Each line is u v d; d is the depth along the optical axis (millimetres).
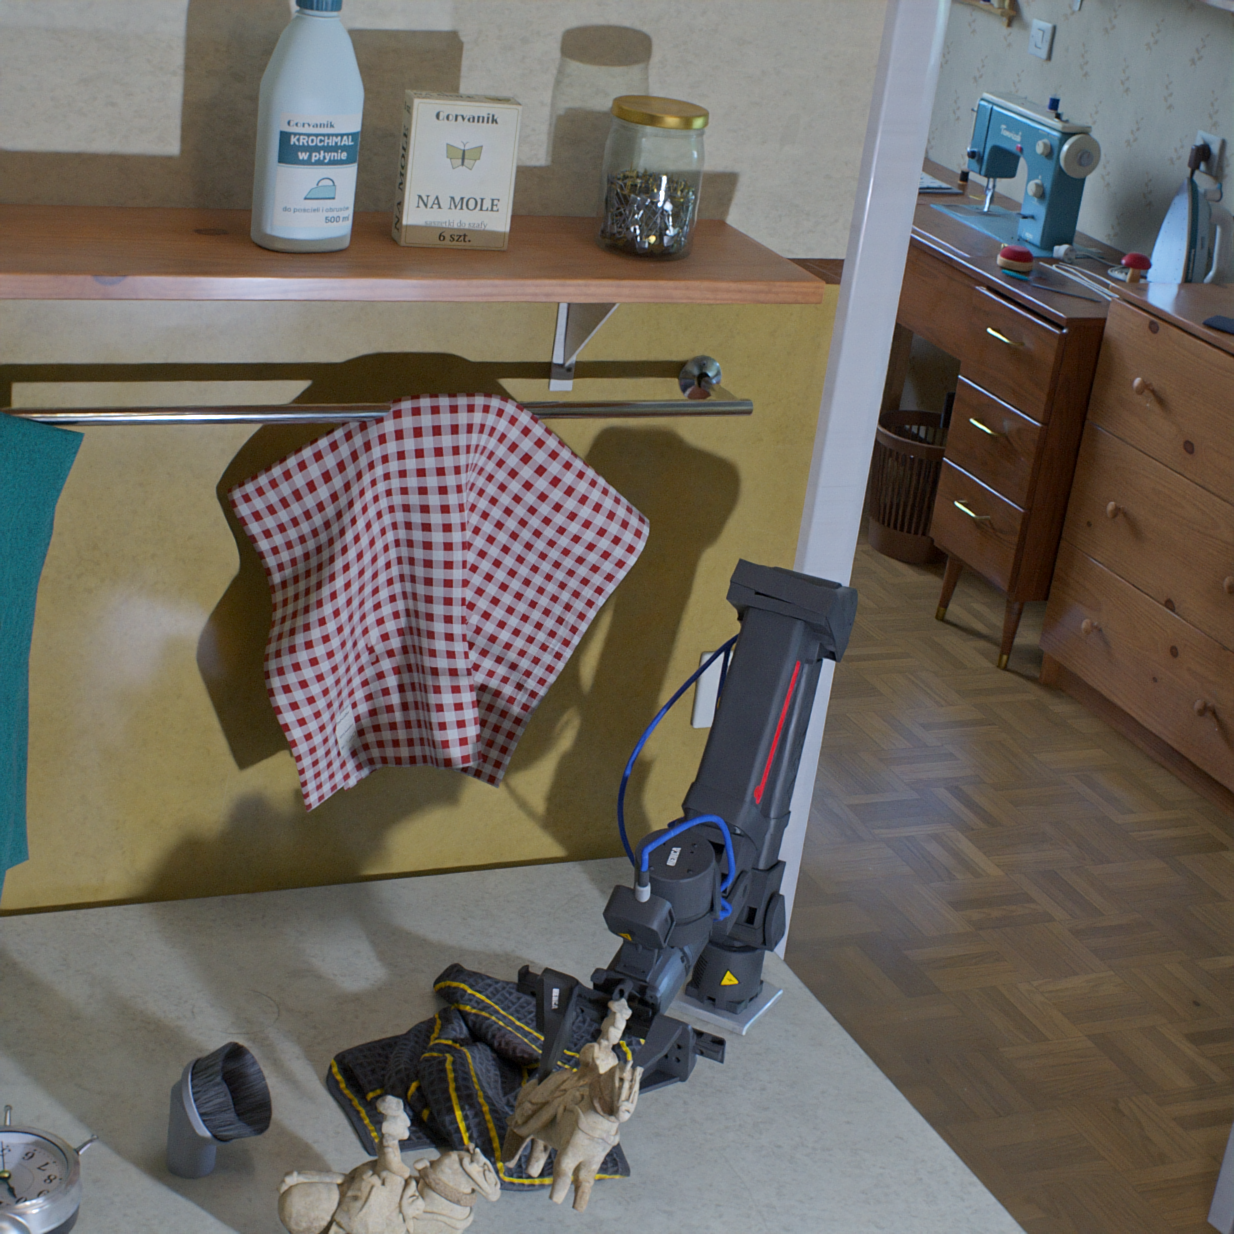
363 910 2282
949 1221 1949
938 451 5467
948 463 5154
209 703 2213
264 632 2206
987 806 4472
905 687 4931
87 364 2040
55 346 2023
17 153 1947
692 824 1865
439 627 2094
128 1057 2014
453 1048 2038
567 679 2358
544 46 2090
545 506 2139
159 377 2070
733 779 2007
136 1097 1964
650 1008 1899
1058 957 3986
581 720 2384
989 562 5032
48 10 1912
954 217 5462
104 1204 1834
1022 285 4952
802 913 4013
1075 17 5521
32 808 2183
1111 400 4744
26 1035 2025
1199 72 5139
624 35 2116
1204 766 4541
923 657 5088
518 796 2390
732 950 2164
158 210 1998
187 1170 1872
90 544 2105
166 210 2001
